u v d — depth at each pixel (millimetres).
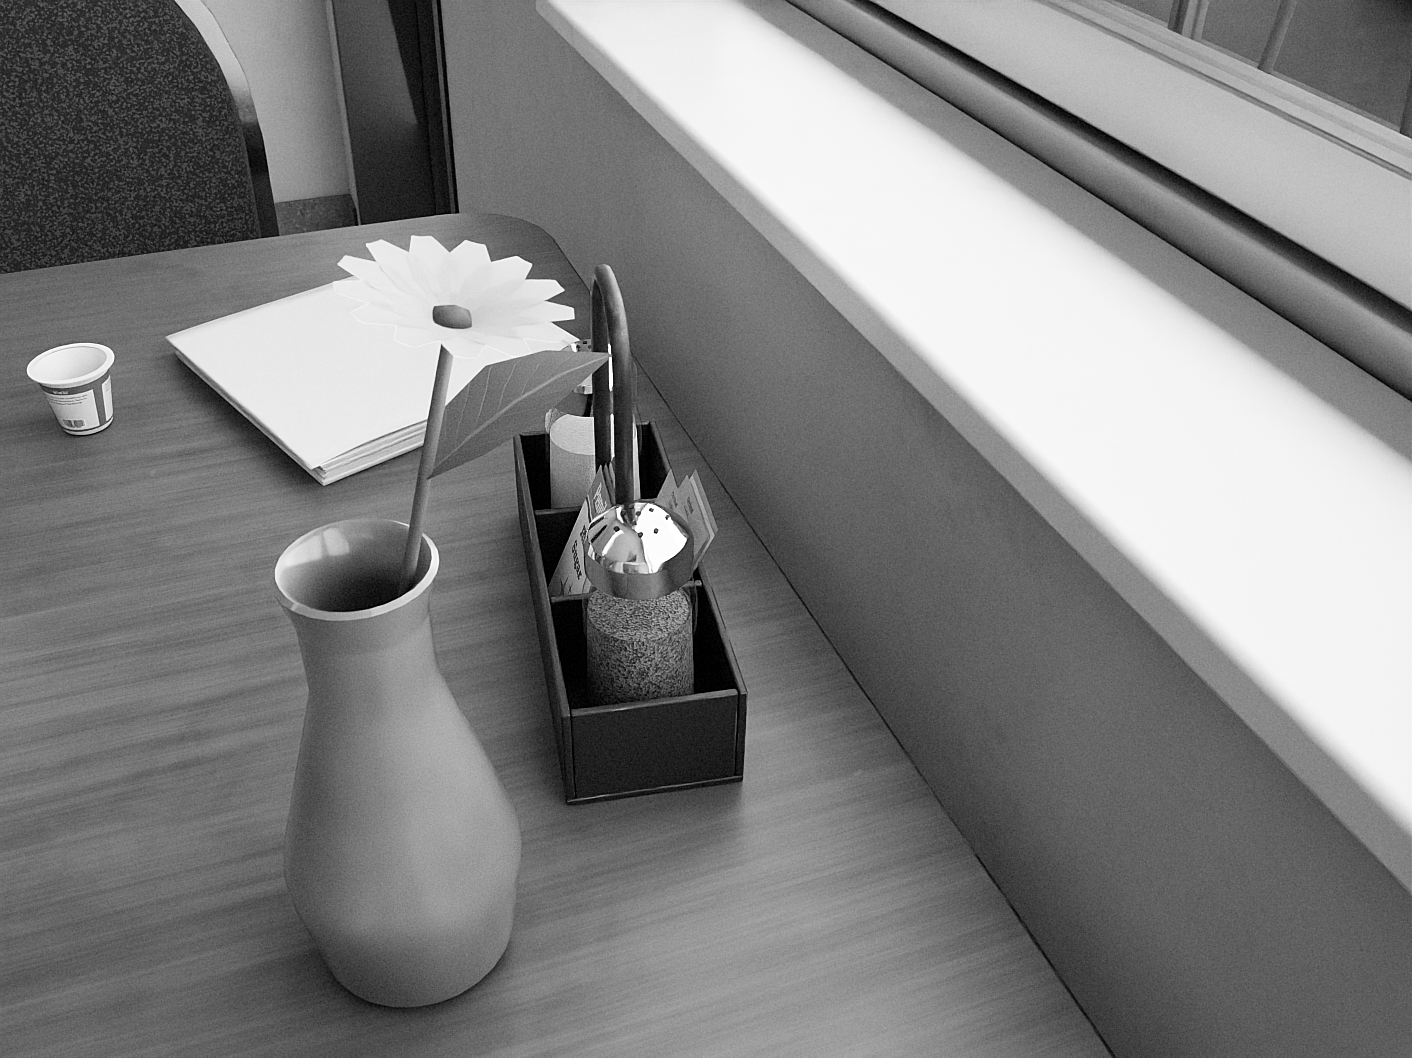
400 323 239
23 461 574
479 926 342
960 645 507
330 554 312
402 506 553
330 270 735
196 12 948
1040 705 459
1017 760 482
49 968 366
